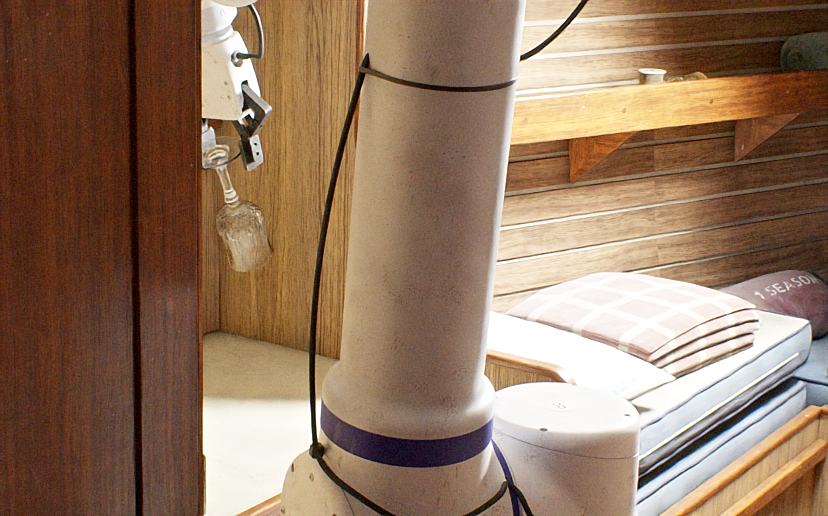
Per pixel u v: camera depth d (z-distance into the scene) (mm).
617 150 3193
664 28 3211
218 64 1989
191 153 1214
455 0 1328
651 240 3276
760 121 3311
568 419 1596
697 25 3258
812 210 3545
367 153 1405
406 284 1418
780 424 2990
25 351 1114
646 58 3201
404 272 1414
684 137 3299
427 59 1346
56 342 1137
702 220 3351
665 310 2764
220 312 2562
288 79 2400
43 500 1152
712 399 2718
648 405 2605
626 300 2808
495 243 1448
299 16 2367
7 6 1051
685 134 3290
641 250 3262
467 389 1477
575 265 3165
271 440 2134
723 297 2870
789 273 3294
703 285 3368
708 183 3347
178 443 1257
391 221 1403
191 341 1249
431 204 1390
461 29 1337
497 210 1432
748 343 2868
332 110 2367
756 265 3452
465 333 1449
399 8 1343
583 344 2559
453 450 1471
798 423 2989
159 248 1202
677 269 3323
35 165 1094
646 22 3181
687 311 2764
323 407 1506
